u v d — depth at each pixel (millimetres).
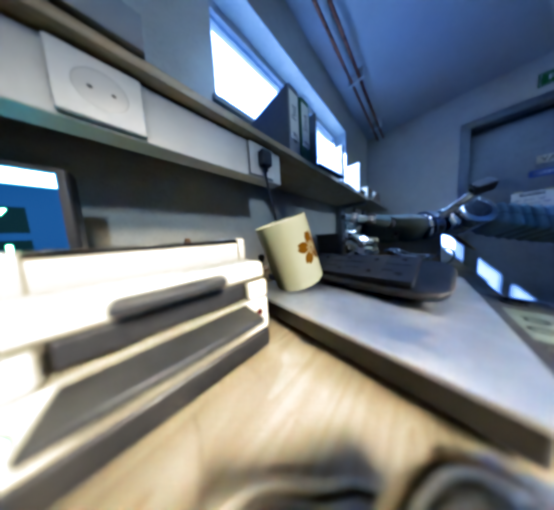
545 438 72
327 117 1270
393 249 413
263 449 93
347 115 1495
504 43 1041
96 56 186
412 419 103
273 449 93
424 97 1432
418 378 107
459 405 93
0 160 177
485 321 139
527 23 944
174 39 445
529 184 1300
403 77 1231
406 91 1358
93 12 166
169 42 436
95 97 184
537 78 1155
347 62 1098
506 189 1385
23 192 187
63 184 208
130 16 187
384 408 111
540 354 111
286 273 228
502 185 1398
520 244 1362
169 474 85
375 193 1505
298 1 798
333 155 800
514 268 1398
